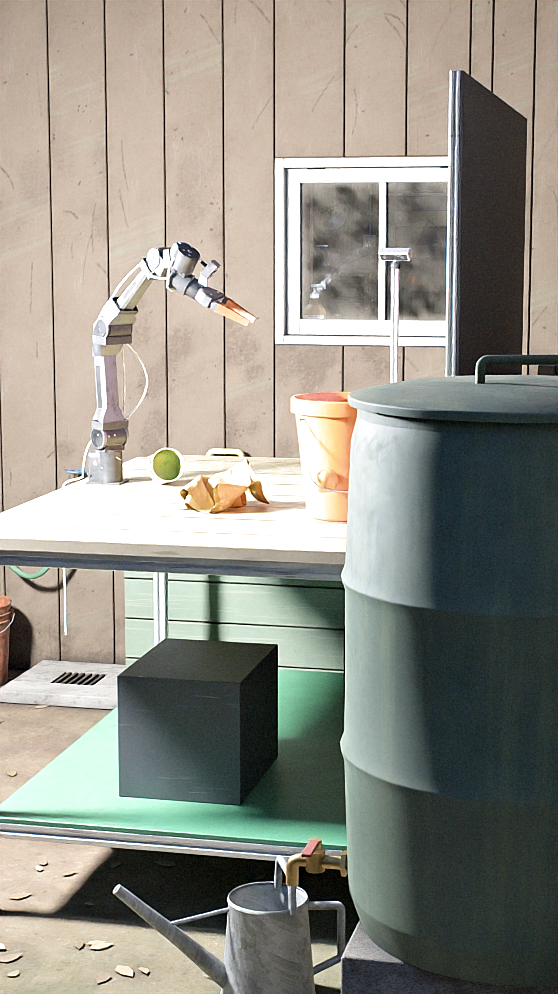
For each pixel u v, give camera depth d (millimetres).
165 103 5580
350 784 2736
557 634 2474
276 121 5503
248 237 5582
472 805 2529
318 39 5432
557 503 2451
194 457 5001
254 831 3698
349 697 2722
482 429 2463
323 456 3841
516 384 2657
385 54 5390
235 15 5483
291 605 5241
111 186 5664
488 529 2468
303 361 5601
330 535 3700
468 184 3444
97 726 4489
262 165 5535
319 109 5465
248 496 4254
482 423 2462
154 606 5102
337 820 3767
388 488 2563
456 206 3348
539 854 2528
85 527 3804
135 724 3891
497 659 2488
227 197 5578
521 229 4629
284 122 5498
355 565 2663
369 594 2607
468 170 3436
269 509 4052
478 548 2476
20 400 5854
